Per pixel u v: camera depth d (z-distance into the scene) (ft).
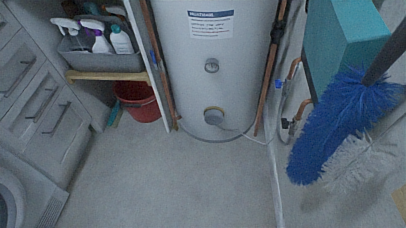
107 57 3.681
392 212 1.405
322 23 1.568
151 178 4.474
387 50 1.049
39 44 3.521
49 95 3.518
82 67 3.899
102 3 4.547
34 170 3.542
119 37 3.557
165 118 4.644
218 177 4.419
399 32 0.993
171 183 4.395
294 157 1.720
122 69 3.872
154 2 3.025
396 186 1.366
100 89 5.015
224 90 3.671
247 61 3.380
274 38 3.089
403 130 1.313
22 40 3.281
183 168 4.560
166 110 4.681
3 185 2.969
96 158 4.792
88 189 4.424
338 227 1.998
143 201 4.231
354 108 1.211
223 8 2.684
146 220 4.046
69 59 3.775
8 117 3.080
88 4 3.654
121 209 4.176
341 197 1.928
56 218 4.049
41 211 3.718
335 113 1.284
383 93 1.161
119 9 3.668
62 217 4.172
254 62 3.495
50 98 3.489
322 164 1.608
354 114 1.249
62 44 3.802
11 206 3.121
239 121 4.453
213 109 3.931
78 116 4.387
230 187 4.298
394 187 1.380
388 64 1.084
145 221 4.038
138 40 3.301
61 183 4.340
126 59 3.686
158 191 4.320
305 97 2.714
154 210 4.131
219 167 4.537
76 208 4.241
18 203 3.160
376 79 1.157
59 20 3.476
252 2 2.740
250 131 4.997
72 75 3.949
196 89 3.717
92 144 4.992
